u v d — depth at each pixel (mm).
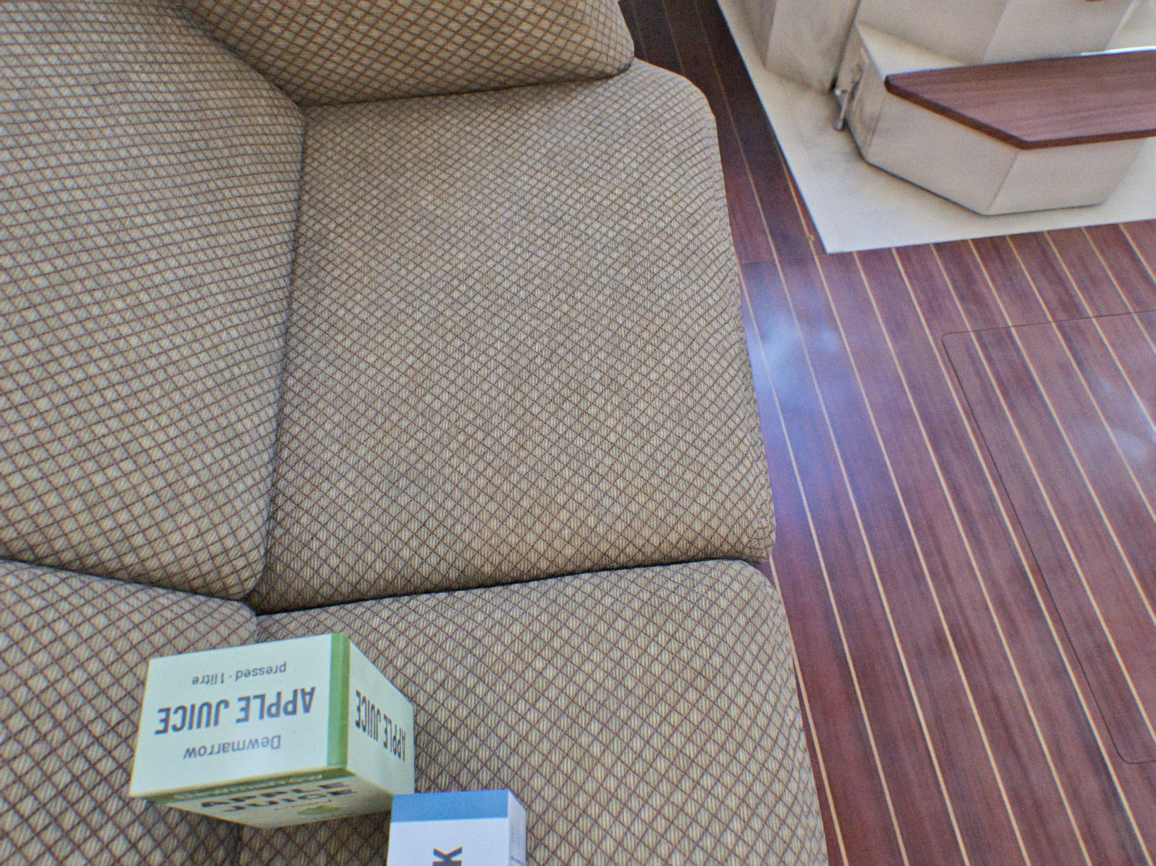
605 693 543
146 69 693
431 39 806
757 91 1497
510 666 556
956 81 1238
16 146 577
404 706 513
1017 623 977
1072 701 929
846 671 953
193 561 555
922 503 1062
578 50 838
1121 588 996
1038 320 1210
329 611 596
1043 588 998
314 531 613
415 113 854
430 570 608
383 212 779
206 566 562
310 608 614
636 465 634
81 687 462
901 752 906
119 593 512
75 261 569
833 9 1365
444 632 572
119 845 441
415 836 413
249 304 669
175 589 553
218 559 567
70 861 422
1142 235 1292
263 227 721
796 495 1072
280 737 374
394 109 857
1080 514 1048
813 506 1064
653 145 819
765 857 496
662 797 509
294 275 739
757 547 633
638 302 714
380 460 637
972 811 873
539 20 807
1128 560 1014
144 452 548
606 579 600
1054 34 1239
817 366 1178
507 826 415
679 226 766
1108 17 1224
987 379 1159
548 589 596
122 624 498
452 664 558
